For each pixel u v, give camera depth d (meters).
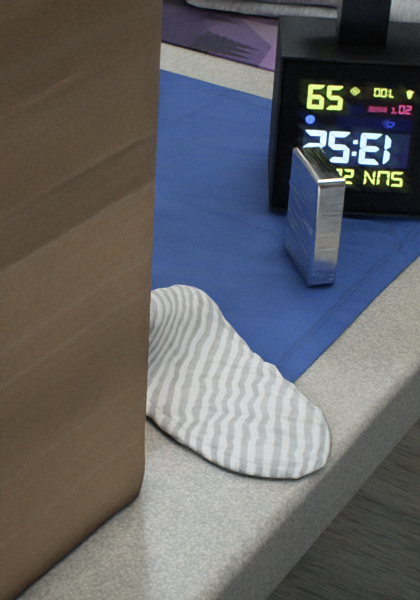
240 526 0.562
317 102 0.741
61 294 0.486
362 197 0.762
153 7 0.475
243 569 0.550
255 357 0.648
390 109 0.741
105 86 0.469
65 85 0.451
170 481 0.582
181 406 0.616
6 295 0.461
